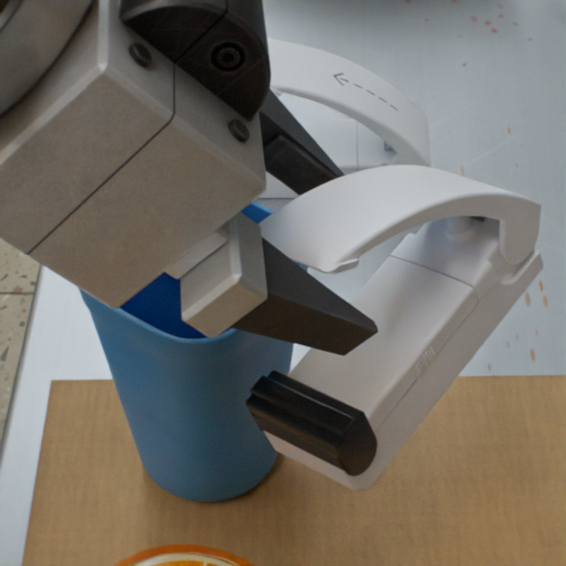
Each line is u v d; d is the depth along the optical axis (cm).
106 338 45.9
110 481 51.8
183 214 34.8
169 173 33.9
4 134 33.6
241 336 43.7
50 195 34.1
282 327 37.8
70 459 52.6
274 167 43.3
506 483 51.4
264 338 45.2
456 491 51.2
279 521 50.5
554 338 56.9
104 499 51.3
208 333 36.0
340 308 38.8
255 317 36.8
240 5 34.3
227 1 33.9
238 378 45.3
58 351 56.9
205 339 43.0
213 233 35.5
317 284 38.5
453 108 67.2
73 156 33.3
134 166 33.7
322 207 41.5
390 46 70.7
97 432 53.4
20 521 51.2
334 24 72.1
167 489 50.7
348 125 63.5
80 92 32.1
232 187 34.4
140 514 50.8
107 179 33.9
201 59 34.5
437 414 53.7
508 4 73.0
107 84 32.0
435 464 52.1
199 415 46.1
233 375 45.0
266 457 50.4
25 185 33.8
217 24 33.8
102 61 31.9
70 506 51.1
